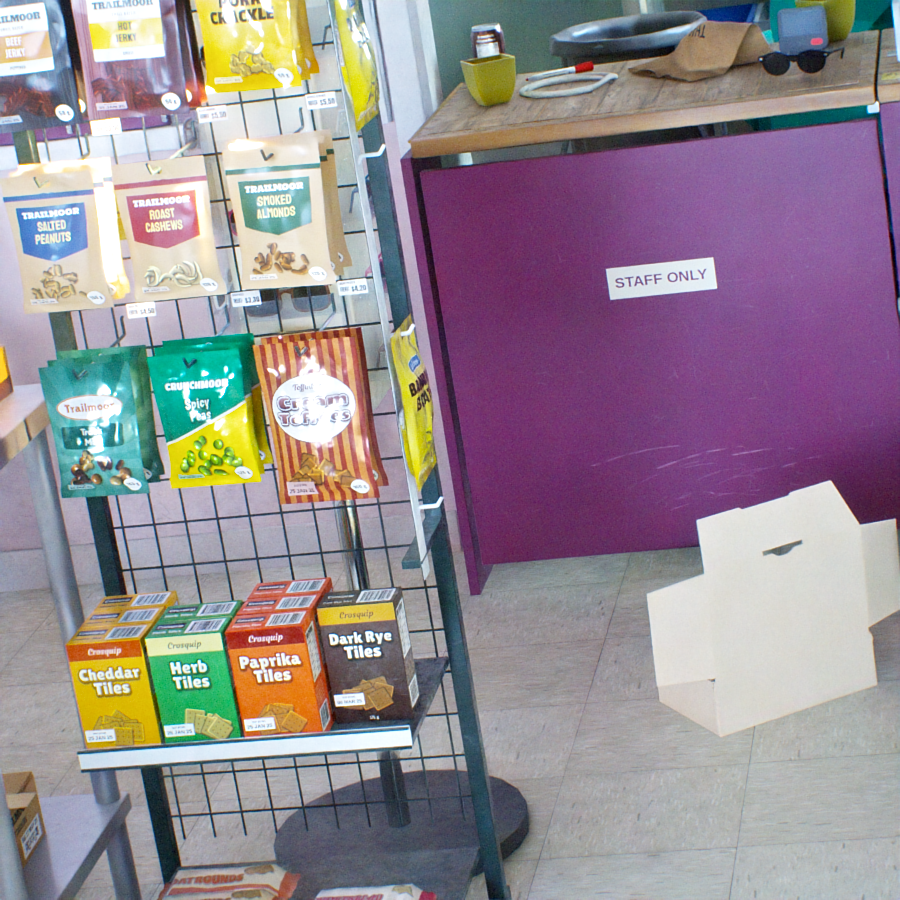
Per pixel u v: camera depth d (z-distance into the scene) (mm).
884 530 4451
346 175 3887
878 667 4567
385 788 4147
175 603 3677
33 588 5677
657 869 3953
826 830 3993
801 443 5023
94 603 5525
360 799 4288
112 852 3965
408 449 3439
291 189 3387
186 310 5444
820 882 3834
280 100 3771
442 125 5049
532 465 5125
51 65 3380
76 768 4674
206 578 5572
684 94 4976
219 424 3489
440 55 8647
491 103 5167
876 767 4180
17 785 3802
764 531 4347
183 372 3495
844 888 3805
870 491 5029
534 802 4247
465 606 5171
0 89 3400
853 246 4894
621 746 4409
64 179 3440
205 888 3737
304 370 3462
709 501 5088
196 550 5588
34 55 3377
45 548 3836
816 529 4376
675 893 3869
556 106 5062
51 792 4586
